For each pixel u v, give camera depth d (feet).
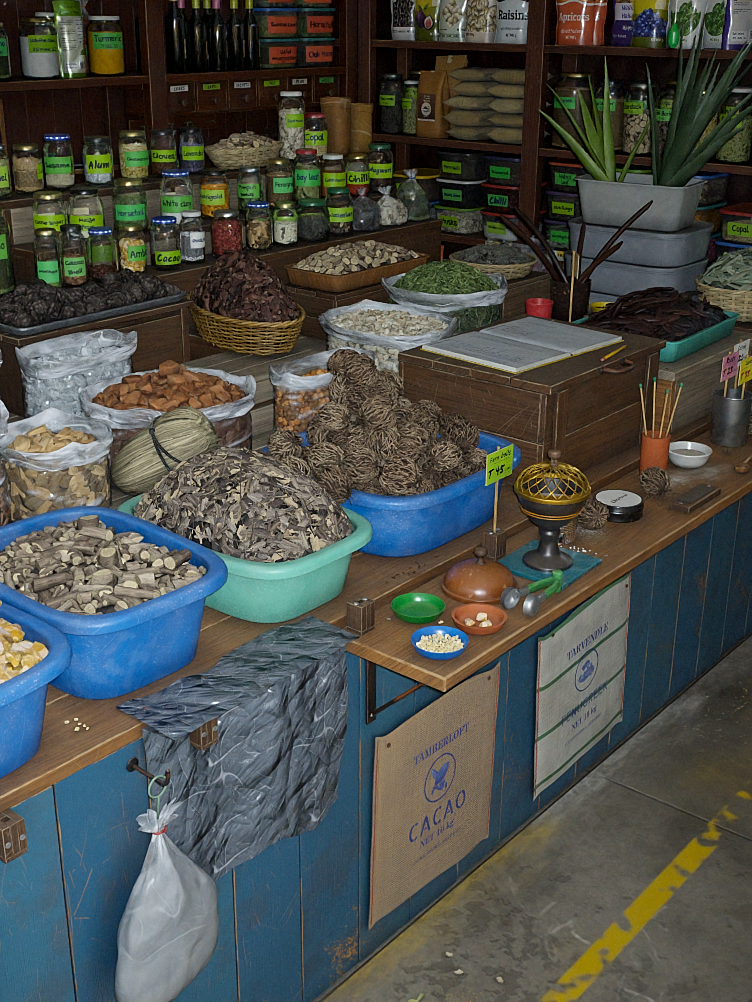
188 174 10.956
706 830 9.209
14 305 8.887
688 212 11.506
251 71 16.267
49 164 10.442
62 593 5.958
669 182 11.419
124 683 5.984
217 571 6.138
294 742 6.578
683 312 10.065
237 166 11.900
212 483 6.828
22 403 8.953
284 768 6.543
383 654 6.575
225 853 6.502
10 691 5.087
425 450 7.832
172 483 6.991
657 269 11.409
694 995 7.672
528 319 9.808
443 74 17.106
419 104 17.394
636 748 10.220
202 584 6.008
